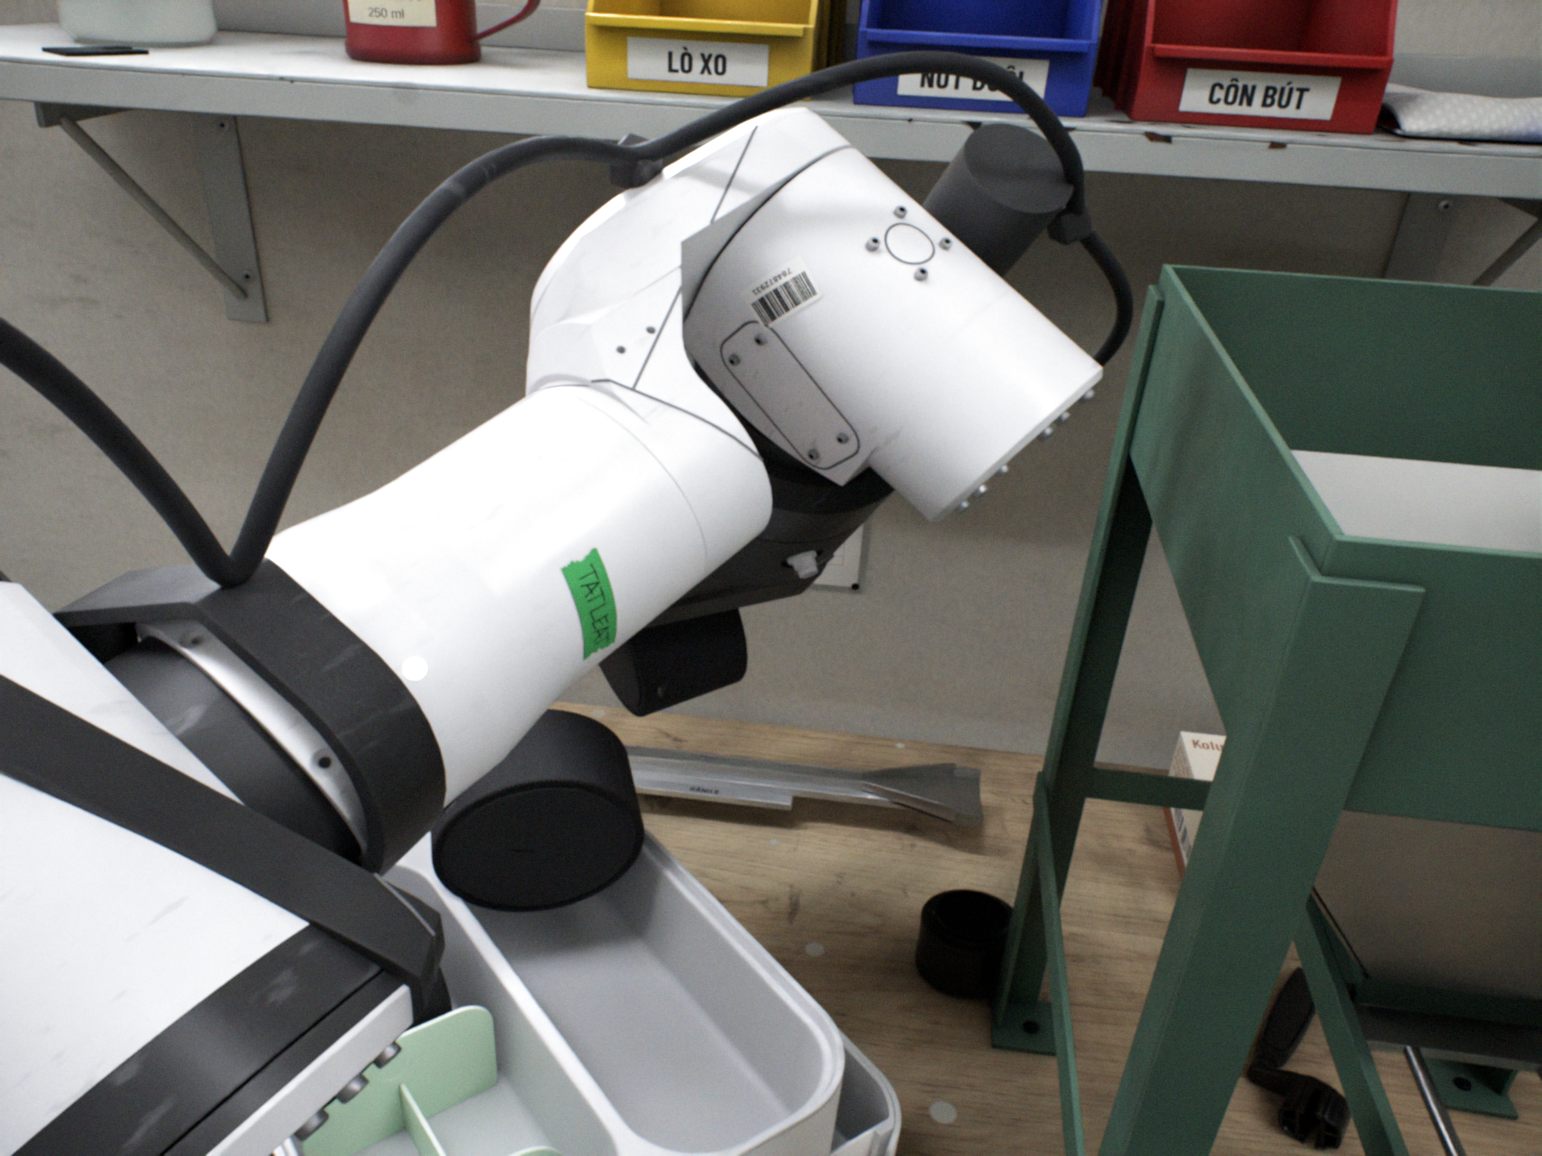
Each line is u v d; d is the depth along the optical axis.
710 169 0.320
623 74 0.591
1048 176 0.358
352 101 0.595
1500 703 0.290
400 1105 0.537
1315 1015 0.737
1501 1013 0.461
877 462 0.347
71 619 0.247
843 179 0.332
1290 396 0.523
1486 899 0.359
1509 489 0.526
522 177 0.801
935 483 0.335
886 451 0.340
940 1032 0.714
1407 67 0.697
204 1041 0.179
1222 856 0.320
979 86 0.572
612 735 0.614
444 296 0.850
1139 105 0.567
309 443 0.227
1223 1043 0.354
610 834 0.589
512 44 0.755
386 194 0.819
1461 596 0.278
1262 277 0.500
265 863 0.204
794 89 0.304
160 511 0.208
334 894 0.209
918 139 0.569
